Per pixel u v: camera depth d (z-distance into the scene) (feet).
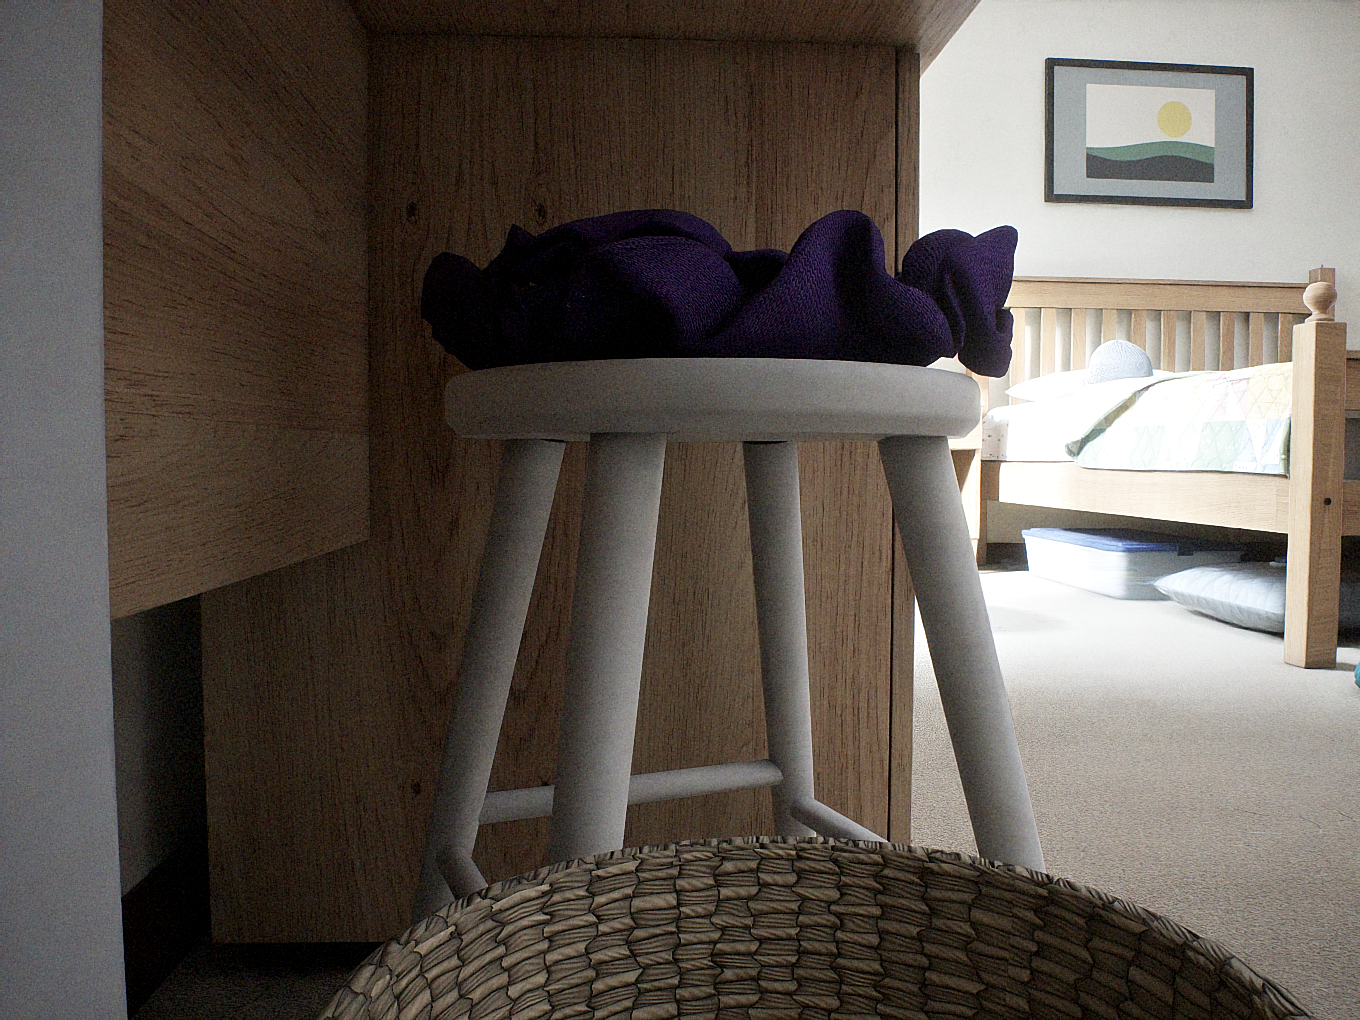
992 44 13.286
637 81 2.594
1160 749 4.820
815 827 2.375
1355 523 6.708
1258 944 2.839
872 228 1.668
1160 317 13.594
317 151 2.131
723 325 1.562
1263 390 7.307
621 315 1.587
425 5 2.393
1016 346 13.289
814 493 2.672
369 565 2.615
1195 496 8.111
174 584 1.448
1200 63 13.460
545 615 2.647
